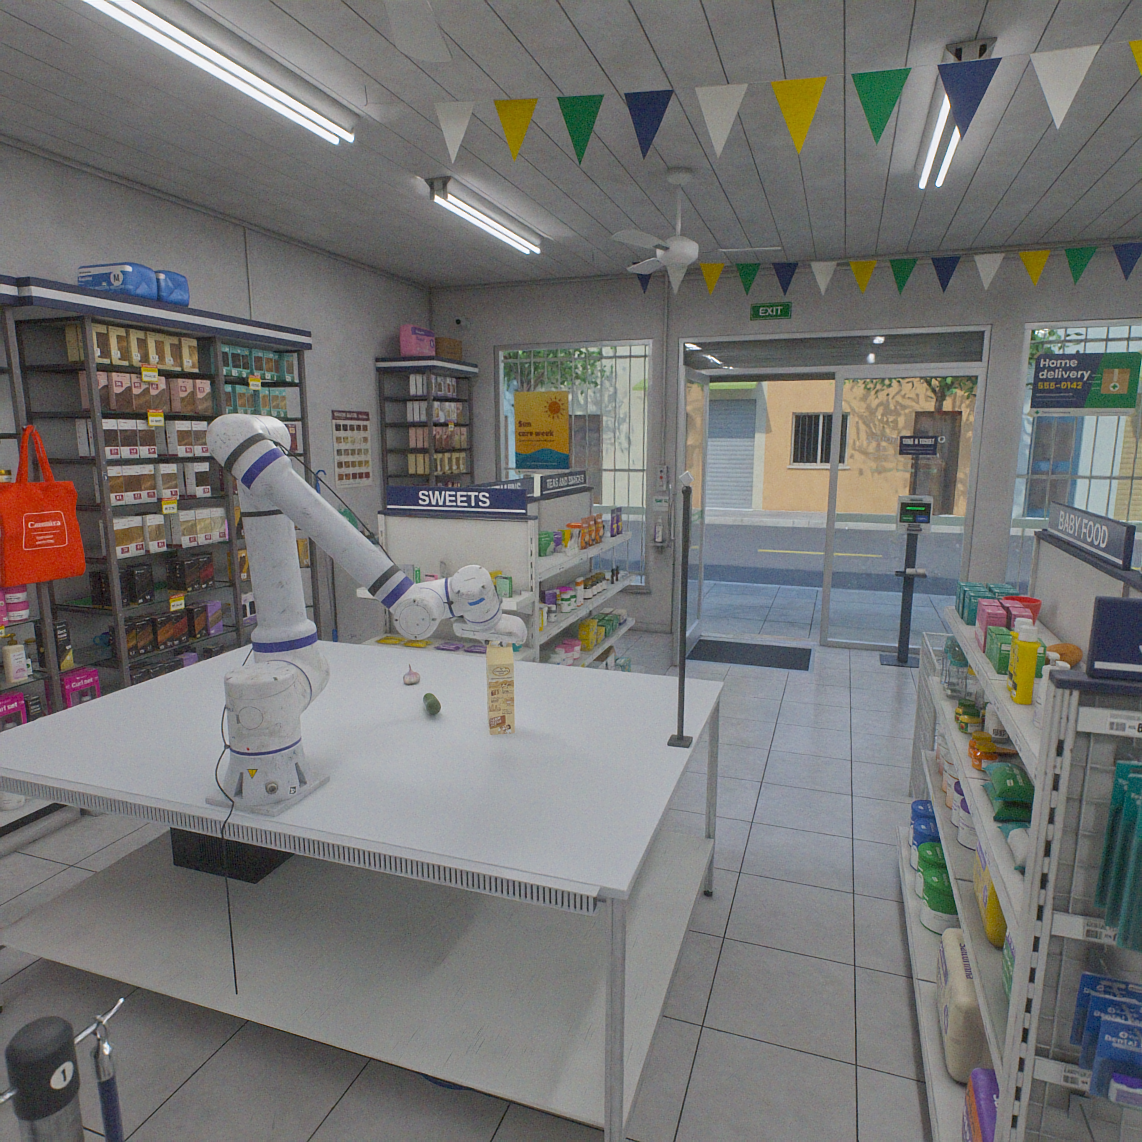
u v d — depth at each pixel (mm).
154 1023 2152
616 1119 1532
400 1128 1826
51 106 2969
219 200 4152
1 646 3378
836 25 2384
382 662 2860
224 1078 1968
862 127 3171
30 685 3511
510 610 3211
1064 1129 1155
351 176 3769
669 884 2427
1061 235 4876
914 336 5626
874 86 2260
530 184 3889
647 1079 1965
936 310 5361
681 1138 1800
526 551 3140
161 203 4028
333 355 5441
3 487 2913
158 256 4031
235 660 2885
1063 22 2367
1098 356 5124
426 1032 1824
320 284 5263
